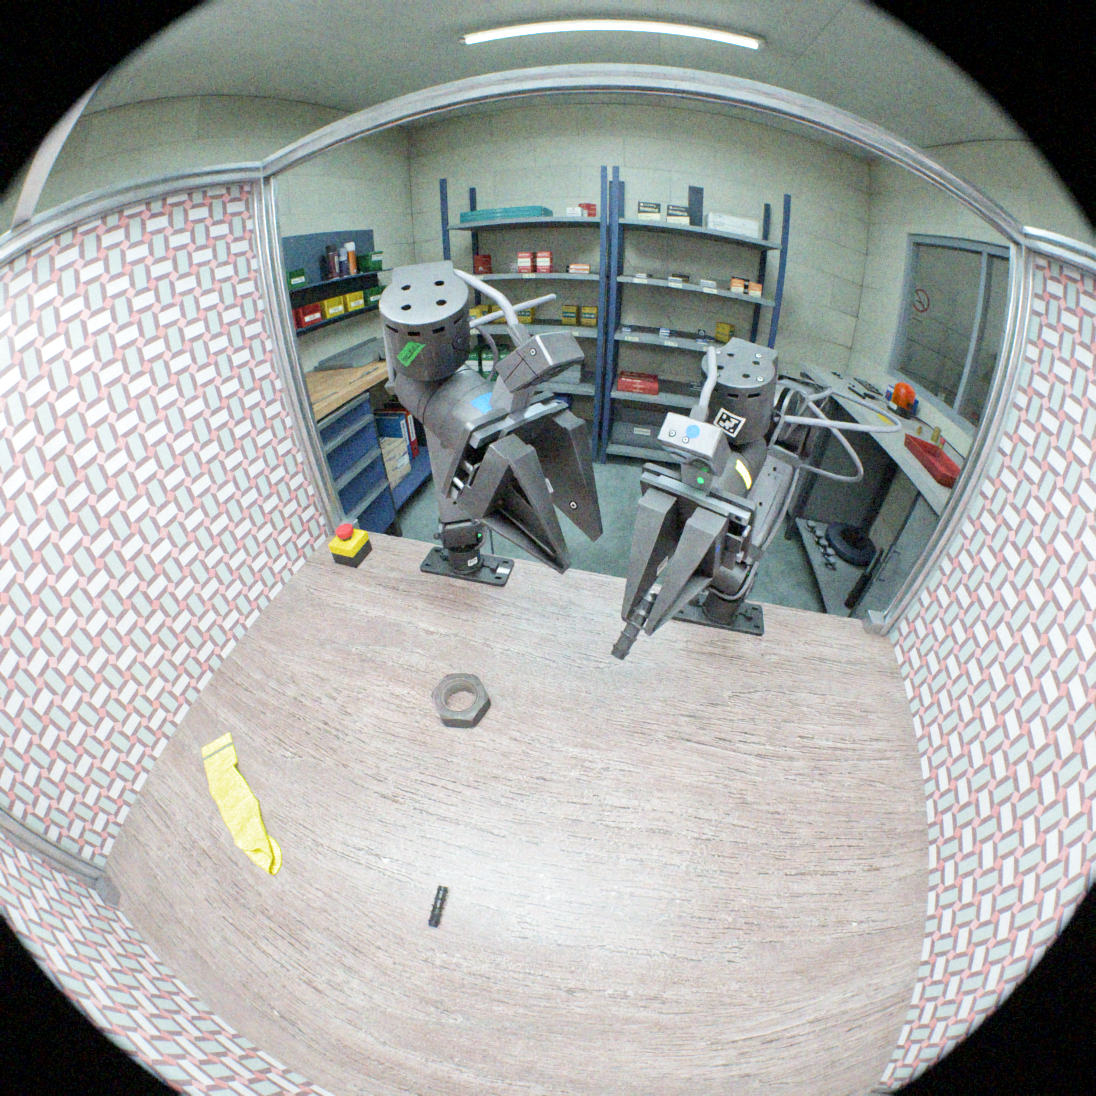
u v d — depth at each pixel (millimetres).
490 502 283
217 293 450
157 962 151
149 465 430
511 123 1644
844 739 502
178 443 478
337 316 1754
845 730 514
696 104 1215
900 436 1090
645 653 672
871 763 457
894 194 991
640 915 355
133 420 378
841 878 330
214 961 215
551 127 1633
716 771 501
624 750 540
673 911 354
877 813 389
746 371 261
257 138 817
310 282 1630
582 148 1714
